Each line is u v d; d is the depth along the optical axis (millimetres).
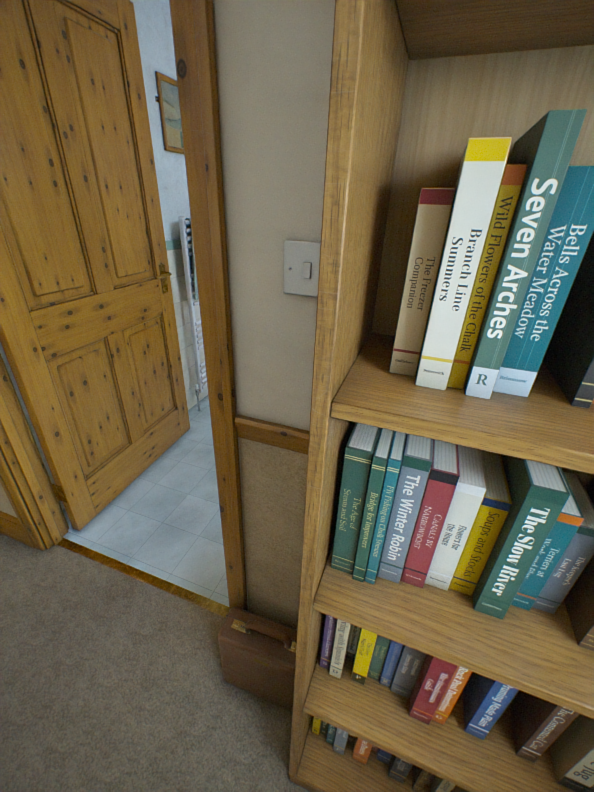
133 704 1060
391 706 711
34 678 1110
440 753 652
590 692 447
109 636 1222
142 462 1922
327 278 307
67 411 1433
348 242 306
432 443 483
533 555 456
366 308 476
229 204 590
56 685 1096
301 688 658
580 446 312
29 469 1353
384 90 324
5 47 1016
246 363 721
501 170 299
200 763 954
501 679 467
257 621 997
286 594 1031
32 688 1087
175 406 2130
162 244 1768
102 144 1362
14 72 1047
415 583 562
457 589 558
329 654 734
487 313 354
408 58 408
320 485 417
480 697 634
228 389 742
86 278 1408
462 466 495
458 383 401
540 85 387
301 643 588
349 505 514
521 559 465
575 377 379
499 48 375
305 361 671
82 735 996
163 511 1716
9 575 1406
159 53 1731
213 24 483
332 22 444
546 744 610
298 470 799
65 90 1191
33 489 1384
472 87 406
